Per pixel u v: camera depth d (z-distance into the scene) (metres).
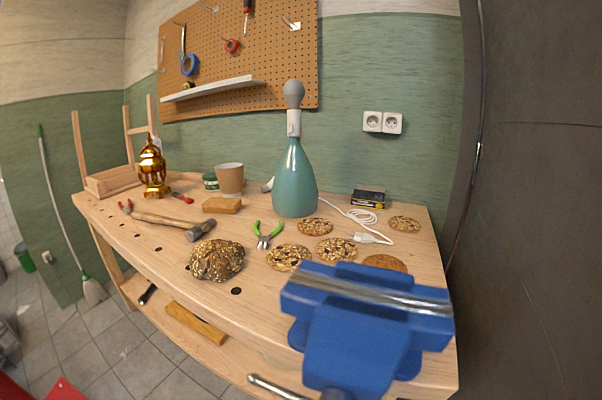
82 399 0.406
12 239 0.971
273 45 0.667
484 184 0.467
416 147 0.612
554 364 0.089
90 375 0.555
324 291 0.163
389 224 0.525
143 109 1.154
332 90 0.665
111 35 0.954
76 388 0.445
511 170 0.322
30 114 0.605
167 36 0.856
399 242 0.450
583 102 0.104
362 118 0.657
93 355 0.672
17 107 0.506
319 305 0.150
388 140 0.644
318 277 0.180
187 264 0.373
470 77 0.458
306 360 0.143
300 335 0.229
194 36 0.787
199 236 0.459
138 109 1.183
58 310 0.835
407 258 0.392
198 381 0.740
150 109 0.859
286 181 0.552
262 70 0.717
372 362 0.125
